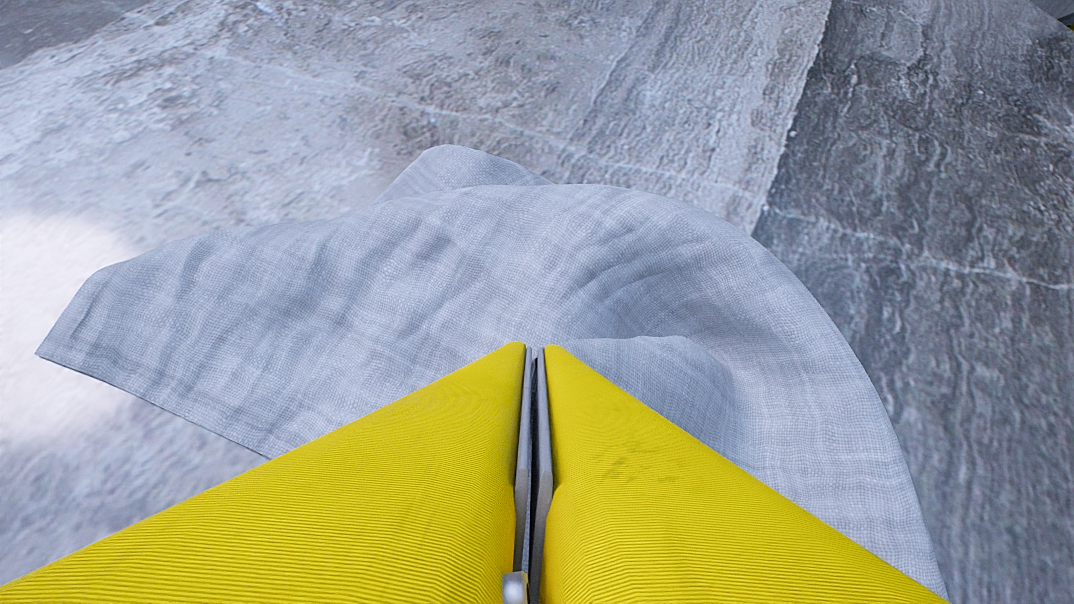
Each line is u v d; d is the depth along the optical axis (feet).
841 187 0.754
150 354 0.517
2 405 0.491
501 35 0.869
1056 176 0.812
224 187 0.650
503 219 0.525
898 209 0.741
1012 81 0.940
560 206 0.519
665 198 0.538
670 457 0.179
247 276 0.542
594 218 0.509
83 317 0.524
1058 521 0.527
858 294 0.654
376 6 0.879
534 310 0.490
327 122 0.726
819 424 0.501
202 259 0.542
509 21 0.892
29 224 0.596
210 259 0.543
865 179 0.767
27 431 0.481
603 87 0.823
